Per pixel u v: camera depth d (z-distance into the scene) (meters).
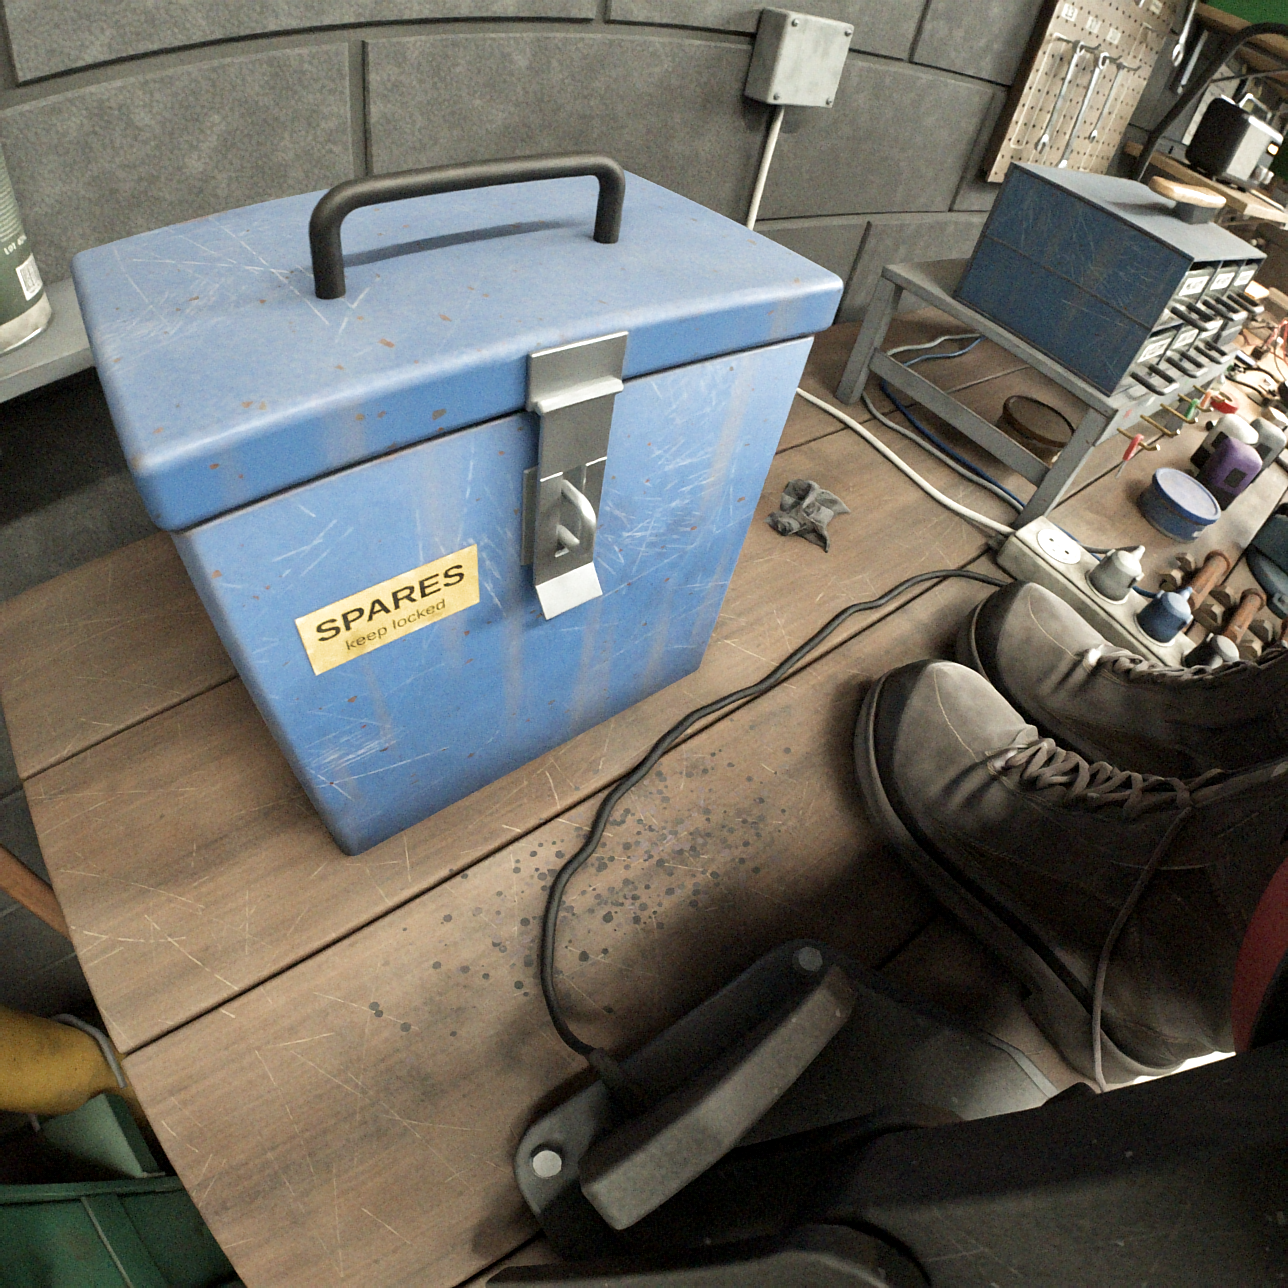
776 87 0.527
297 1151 0.287
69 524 0.471
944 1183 0.165
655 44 0.467
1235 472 0.735
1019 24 0.639
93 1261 0.425
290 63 0.337
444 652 0.302
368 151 0.419
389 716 0.309
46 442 0.415
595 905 0.394
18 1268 0.334
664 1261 0.193
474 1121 0.313
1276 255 1.878
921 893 0.424
